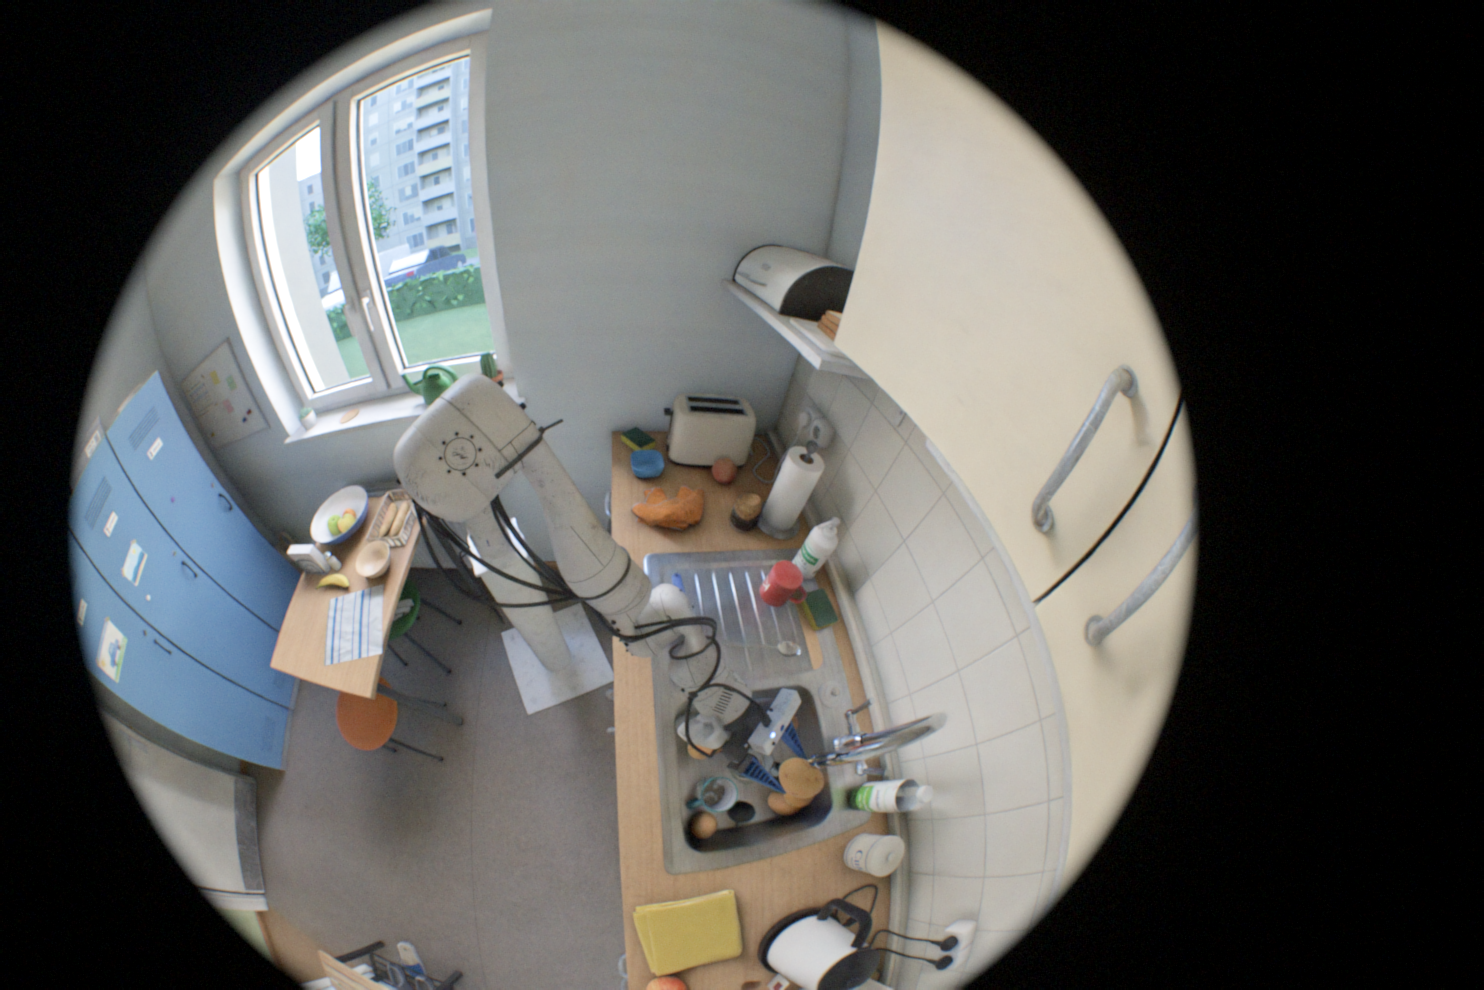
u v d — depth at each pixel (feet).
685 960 0.862
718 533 3.012
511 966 1.725
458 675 4.791
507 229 2.094
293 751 3.245
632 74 0.956
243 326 1.841
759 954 0.836
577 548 1.021
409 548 3.387
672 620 1.307
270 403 2.805
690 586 2.684
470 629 5.318
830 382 2.675
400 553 3.338
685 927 1.050
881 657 2.071
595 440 4.065
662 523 3.004
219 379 2.095
